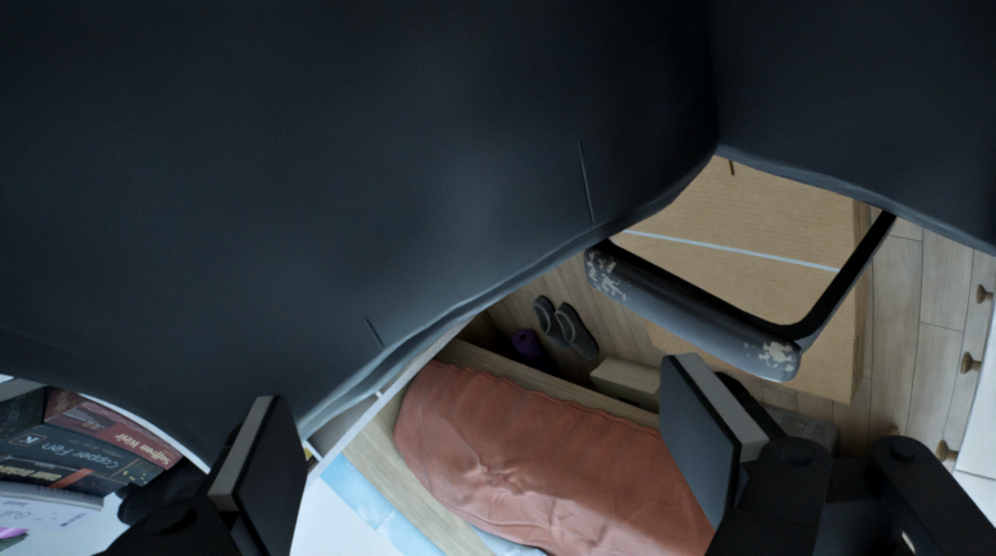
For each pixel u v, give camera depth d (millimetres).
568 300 2101
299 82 267
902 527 71
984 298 689
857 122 500
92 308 238
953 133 434
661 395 124
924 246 1065
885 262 1161
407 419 2231
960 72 383
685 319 526
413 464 2254
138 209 230
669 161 542
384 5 275
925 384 1314
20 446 1001
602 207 508
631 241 1479
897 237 1098
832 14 431
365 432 2189
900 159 496
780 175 610
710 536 1404
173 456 1212
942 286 1097
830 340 1287
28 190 206
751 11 482
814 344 1330
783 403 1746
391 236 391
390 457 2317
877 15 402
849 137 518
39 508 1021
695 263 1391
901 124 468
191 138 232
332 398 421
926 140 461
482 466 1953
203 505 61
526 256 488
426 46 312
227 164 258
